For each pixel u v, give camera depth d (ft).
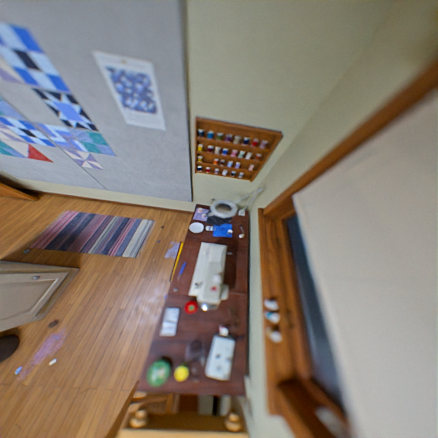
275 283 2.105
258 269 2.601
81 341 3.461
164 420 1.631
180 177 3.667
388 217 0.908
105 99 2.056
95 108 2.195
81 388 3.041
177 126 2.337
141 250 4.987
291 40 1.437
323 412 0.944
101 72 1.761
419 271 0.724
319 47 1.461
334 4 1.227
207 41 1.501
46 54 1.654
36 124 2.580
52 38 1.526
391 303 0.808
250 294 2.688
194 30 1.441
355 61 1.485
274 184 2.788
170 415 1.692
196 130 2.351
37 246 4.601
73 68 1.753
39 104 2.227
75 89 1.972
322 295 1.198
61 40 1.533
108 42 1.511
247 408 1.927
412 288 0.734
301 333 1.623
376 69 1.230
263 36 1.431
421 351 0.662
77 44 1.549
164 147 2.784
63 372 3.138
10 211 5.206
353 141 1.232
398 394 0.698
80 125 2.504
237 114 2.162
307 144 1.994
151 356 1.915
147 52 1.552
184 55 1.583
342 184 1.294
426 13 0.965
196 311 2.285
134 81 1.813
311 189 1.692
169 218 5.952
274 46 1.486
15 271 2.848
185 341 2.052
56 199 5.773
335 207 1.300
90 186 4.649
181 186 4.073
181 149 2.787
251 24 1.370
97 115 2.300
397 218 0.857
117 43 1.511
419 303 0.709
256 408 1.743
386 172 0.968
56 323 3.563
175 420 1.643
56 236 4.870
